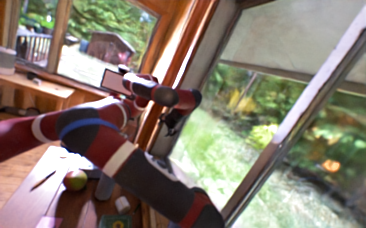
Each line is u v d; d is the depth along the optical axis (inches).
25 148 21.83
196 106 28.39
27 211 26.00
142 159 14.20
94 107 15.05
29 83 68.49
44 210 27.16
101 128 13.92
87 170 34.82
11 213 24.88
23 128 21.18
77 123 12.97
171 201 13.86
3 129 19.82
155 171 14.21
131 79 33.25
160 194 13.71
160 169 14.69
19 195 27.53
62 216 27.53
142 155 14.53
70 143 13.13
